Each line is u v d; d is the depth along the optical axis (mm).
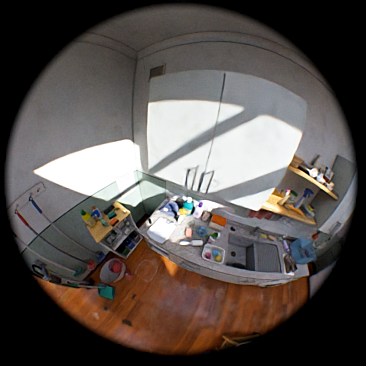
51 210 300
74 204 520
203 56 334
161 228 839
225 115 328
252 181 405
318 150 235
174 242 736
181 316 417
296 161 299
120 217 861
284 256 468
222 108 318
